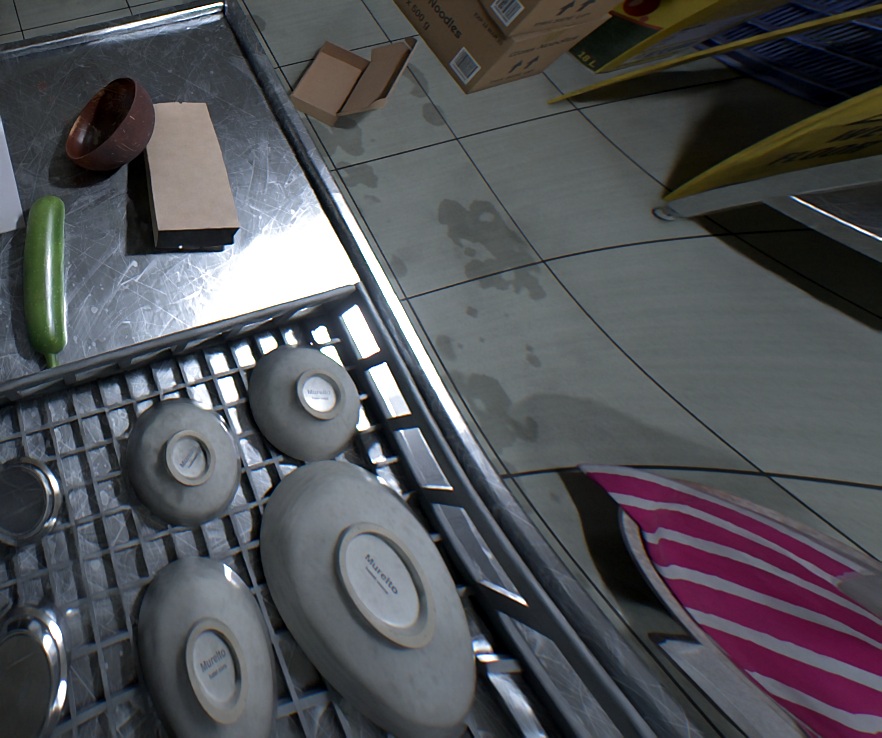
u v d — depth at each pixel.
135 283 0.690
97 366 0.564
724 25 1.766
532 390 1.414
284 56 1.954
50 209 0.696
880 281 1.563
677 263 1.567
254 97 0.820
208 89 0.830
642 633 1.245
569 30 1.659
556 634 0.469
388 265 1.581
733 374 1.450
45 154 0.785
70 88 0.840
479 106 1.826
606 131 1.765
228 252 0.706
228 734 0.460
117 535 0.565
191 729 0.467
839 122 1.468
